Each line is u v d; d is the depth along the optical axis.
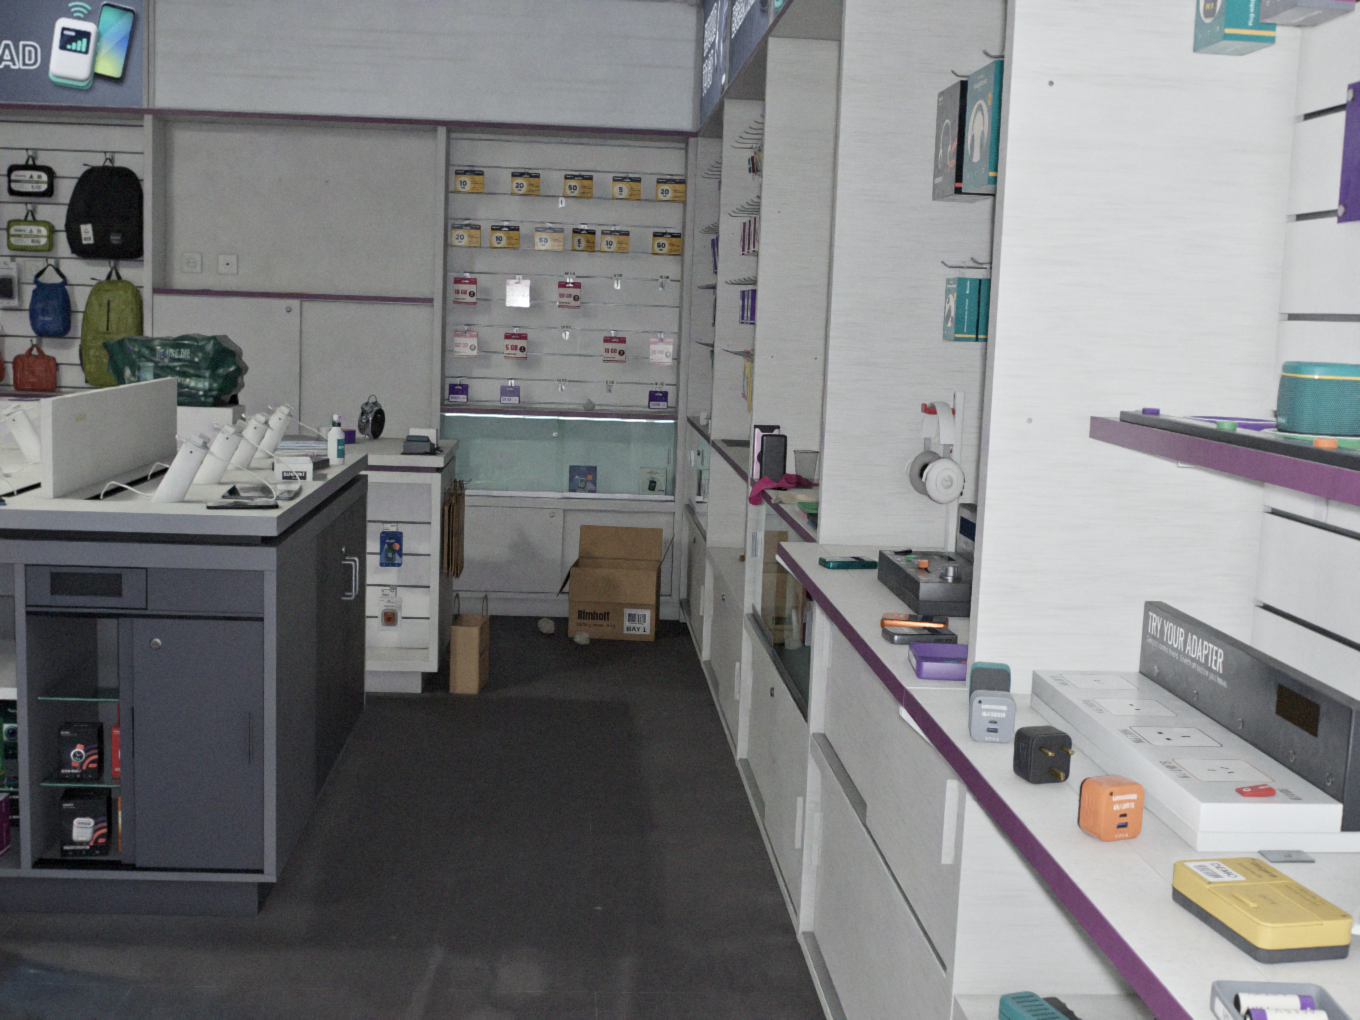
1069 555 1.862
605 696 5.509
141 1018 2.908
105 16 6.381
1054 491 1.850
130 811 3.341
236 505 3.337
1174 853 1.321
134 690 3.287
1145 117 1.798
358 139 6.722
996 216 1.832
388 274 6.807
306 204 6.744
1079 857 1.303
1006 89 1.802
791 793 3.388
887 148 2.970
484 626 5.544
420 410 6.703
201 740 3.311
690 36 6.549
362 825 4.048
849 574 2.710
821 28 3.988
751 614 4.317
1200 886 1.167
